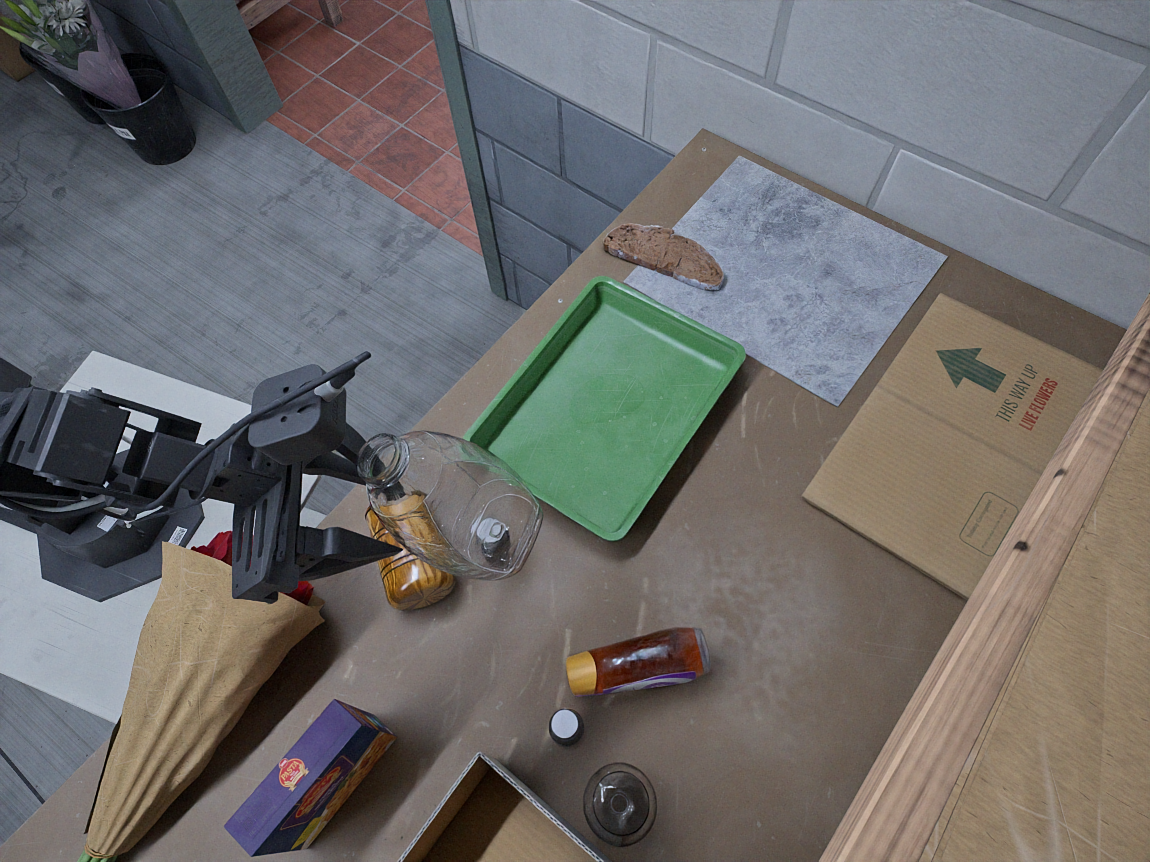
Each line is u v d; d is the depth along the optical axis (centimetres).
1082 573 25.0
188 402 109.5
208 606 72.1
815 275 103.3
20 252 232.2
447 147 244.7
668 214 109.9
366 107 255.0
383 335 212.3
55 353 214.7
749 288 102.9
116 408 42.7
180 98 260.6
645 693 80.0
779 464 91.2
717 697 79.5
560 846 73.7
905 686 79.2
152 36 244.3
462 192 235.5
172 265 227.4
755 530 87.6
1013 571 26.0
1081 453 27.8
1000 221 99.2
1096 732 22.7
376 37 270.9
